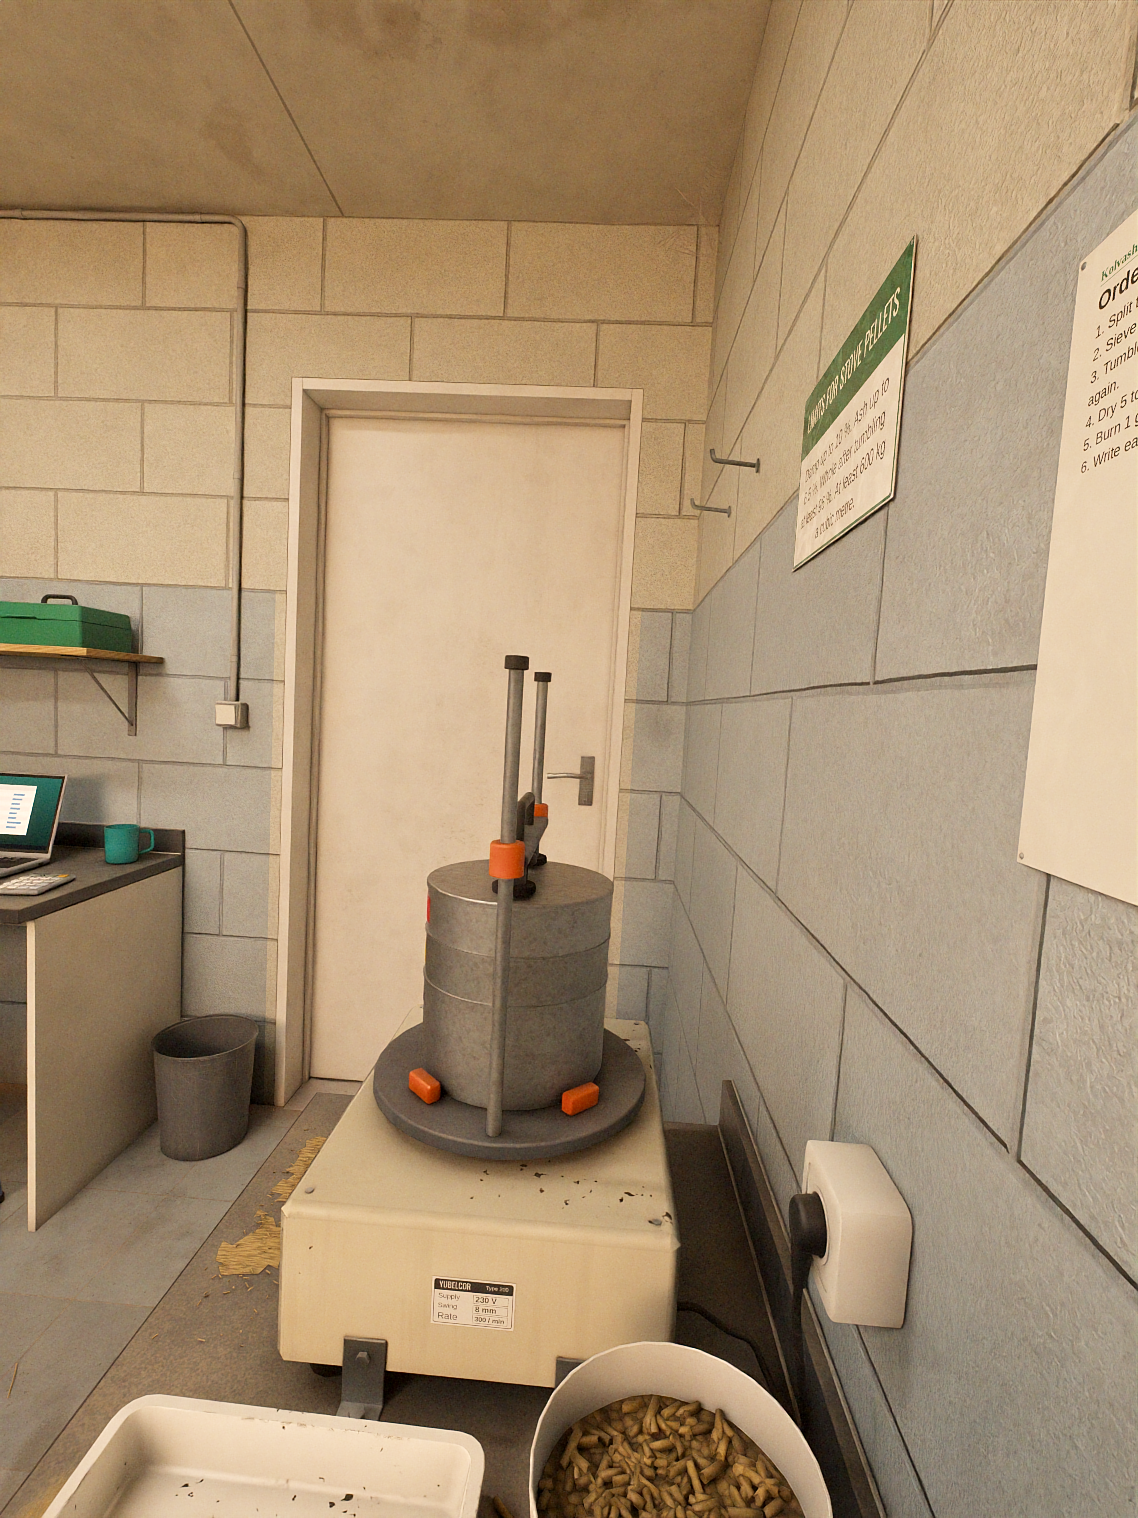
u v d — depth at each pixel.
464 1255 0.585
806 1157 0.538
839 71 0.800
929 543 0.499
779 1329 0.681
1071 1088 0.321
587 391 1.891
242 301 1.903
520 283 1.880
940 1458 0.414
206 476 1.961
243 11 1.337
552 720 2.118
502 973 0.640
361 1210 0.595
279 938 2.048
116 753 2.033
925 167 0.546
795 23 1.050
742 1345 0.675
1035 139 0.397
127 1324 1.347
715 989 1.235
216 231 1.912
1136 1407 0.274
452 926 0.698
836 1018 0.629
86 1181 1.712
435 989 0.716
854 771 0.621
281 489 1.953
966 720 0.434
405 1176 0.636
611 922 1.993
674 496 1.899
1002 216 0.428
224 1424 0.539
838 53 0.809
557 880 0.775
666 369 1.876
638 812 1.966
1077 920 0.324
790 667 0.858
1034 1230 0.341
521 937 0.677
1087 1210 0.307
